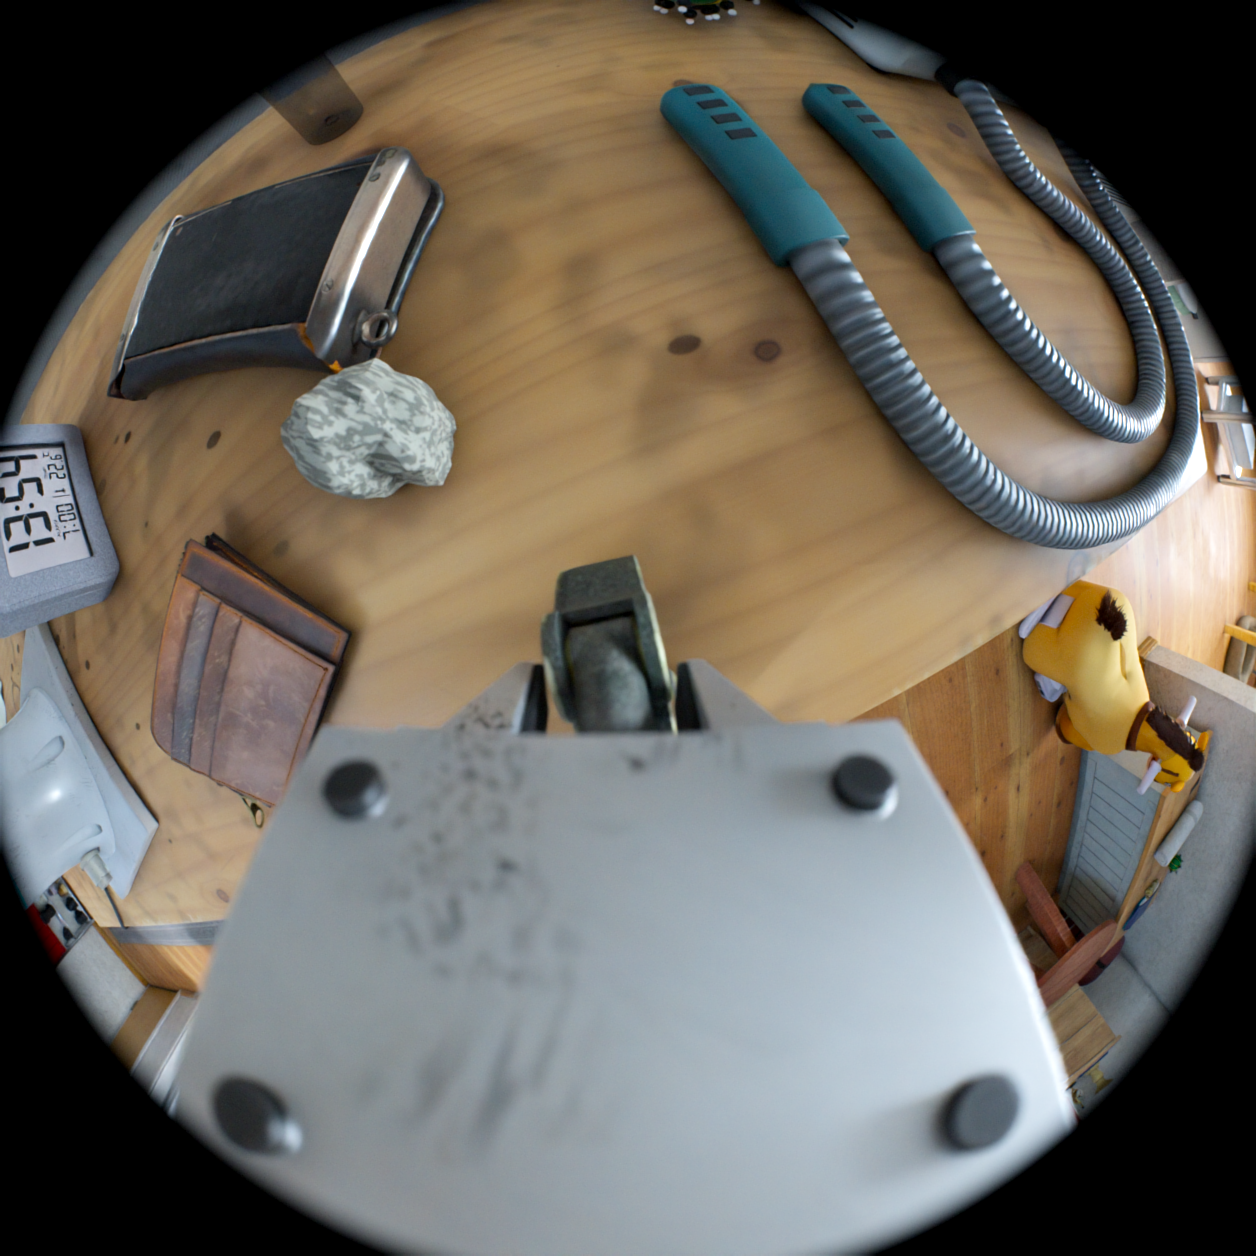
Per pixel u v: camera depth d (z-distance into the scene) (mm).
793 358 153
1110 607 689
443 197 124
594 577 120
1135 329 127
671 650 181
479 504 164
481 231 134
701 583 175
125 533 154
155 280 89
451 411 155
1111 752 796
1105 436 147
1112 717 758
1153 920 852
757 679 185
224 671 151
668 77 108
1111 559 931
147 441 142
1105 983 985
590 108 115
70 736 166
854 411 158
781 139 121
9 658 163
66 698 163
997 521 155
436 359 149
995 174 113
